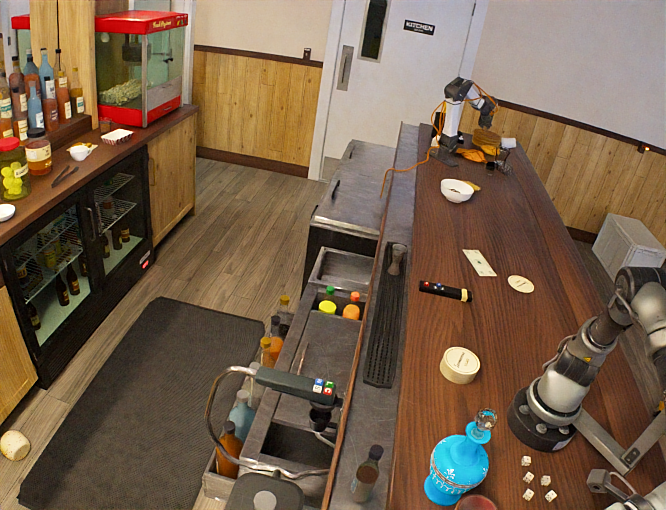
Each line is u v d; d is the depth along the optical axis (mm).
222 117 4358
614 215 3945
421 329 1245
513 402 998
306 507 1204
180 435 1987
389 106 4028
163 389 2190
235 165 4559
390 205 1918
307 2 3666
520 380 1123
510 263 1612
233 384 2300
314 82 4032
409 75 3851
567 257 1658
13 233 1623
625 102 3556
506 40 3529
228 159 4566
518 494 839
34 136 1893
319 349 1562
